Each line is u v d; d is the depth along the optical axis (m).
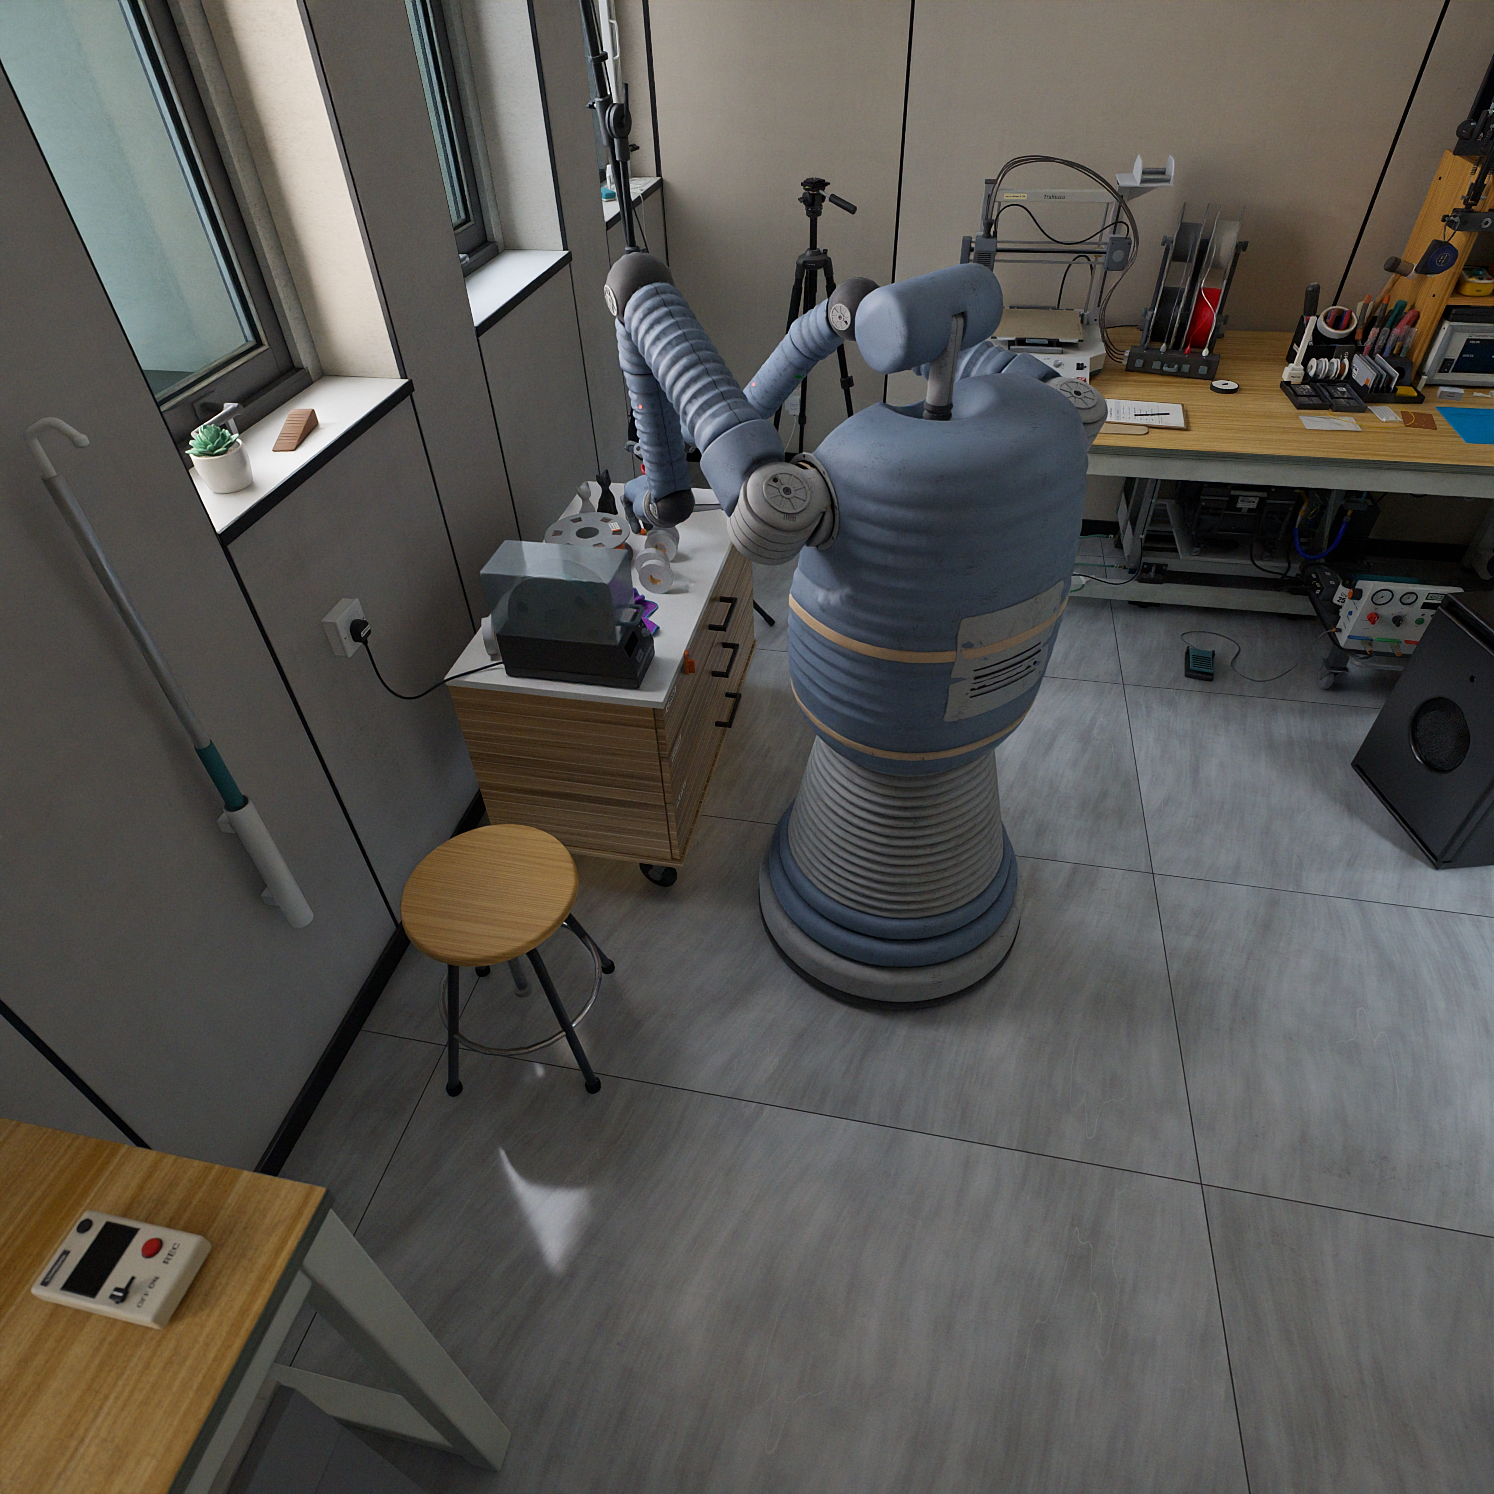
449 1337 1.550
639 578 2.062
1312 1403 1.443
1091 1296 1.564
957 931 1.902
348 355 1.896
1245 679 2.779
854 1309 1.561
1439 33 2.361
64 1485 0.692
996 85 2.616
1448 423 2.324
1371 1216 1.644
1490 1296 1.545
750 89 3.090
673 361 1.394
